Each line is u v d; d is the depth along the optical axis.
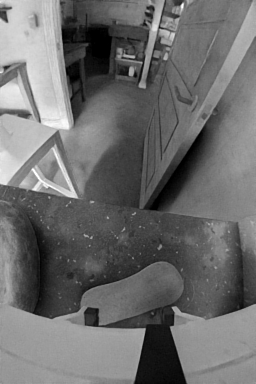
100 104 1.918
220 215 0.370
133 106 2.000
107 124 1.691
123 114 1.849
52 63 0.854
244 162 0.295
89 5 3.523
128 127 1.714
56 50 0.759
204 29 0.262
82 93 1.774
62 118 1.412
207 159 0.481
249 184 0.274
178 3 1.438
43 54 0.776
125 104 2.001
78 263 0.183
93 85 2.263
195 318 0.072
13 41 0.600
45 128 0.483
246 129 0.286
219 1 0.147
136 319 0.157
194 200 0.544
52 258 0.179
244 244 0.220
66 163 0.665
